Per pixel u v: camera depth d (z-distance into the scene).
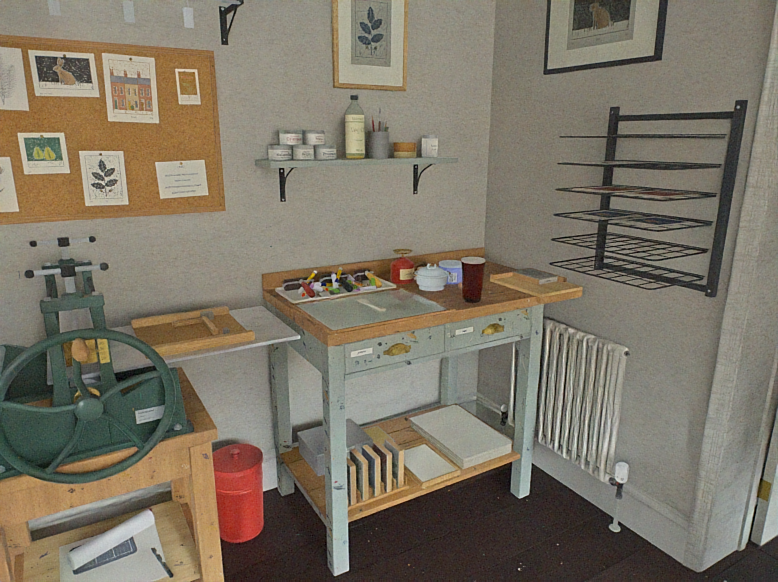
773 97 1.527
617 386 2.049
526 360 2.161
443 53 2.336
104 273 1.872
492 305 1.945
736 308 1.687
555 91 2.192
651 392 1.998
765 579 1.891
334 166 2.204
